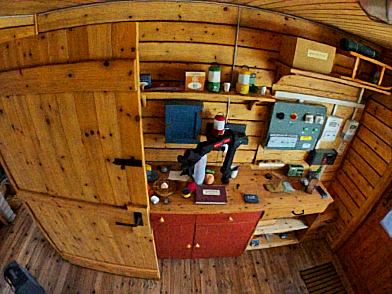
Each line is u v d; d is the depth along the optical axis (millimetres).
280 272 1681
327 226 1848
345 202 1747
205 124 1571
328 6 611
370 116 1451
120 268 1485
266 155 1740
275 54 1284
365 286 1234
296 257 1811
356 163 1639
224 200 1396
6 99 721
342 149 1749
